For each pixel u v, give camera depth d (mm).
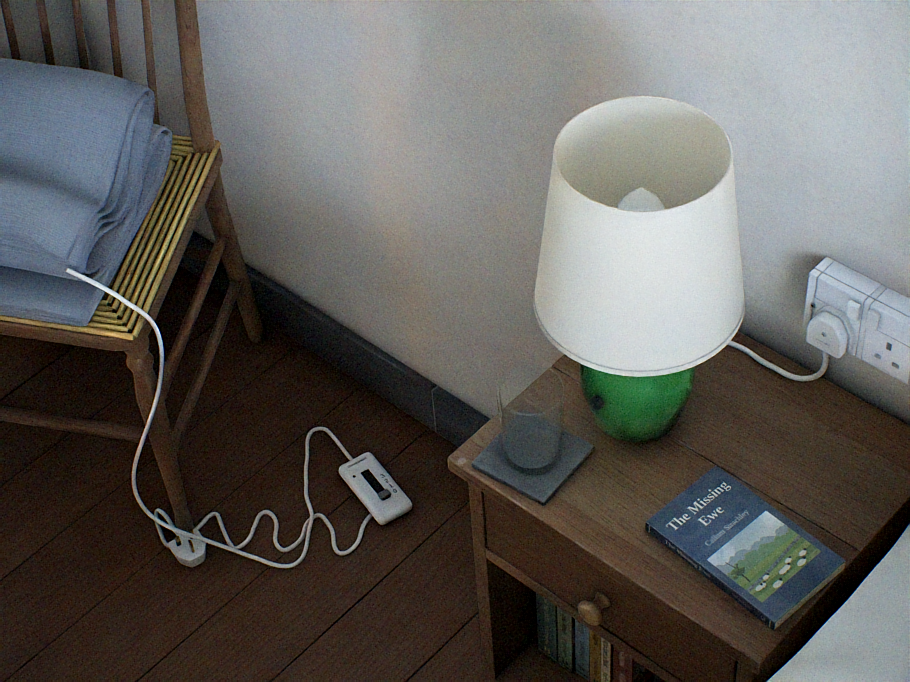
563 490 1897
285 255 2765
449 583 2531
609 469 1913
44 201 2267
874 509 1855
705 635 1772
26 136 2349
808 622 1849
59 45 2771
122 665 2466
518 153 2174
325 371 2835
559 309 1766
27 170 2352
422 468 2683
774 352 2019
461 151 2257
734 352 2023
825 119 1774
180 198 2468
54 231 2255
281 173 2620
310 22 2326
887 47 1663
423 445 2715
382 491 2620
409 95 2265
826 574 1784
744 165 1899
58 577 2579
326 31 2312
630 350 1745
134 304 2327
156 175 2476
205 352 2646
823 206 1850
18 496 2691
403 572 2549
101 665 2468
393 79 2269
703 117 1734
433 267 2474
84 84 2358
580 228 1680
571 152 1778
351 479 2649
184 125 2745
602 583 1894
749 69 1808
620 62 1941
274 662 2455
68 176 2350
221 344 2891
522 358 2450
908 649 1510
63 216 2262
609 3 1897
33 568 2593
